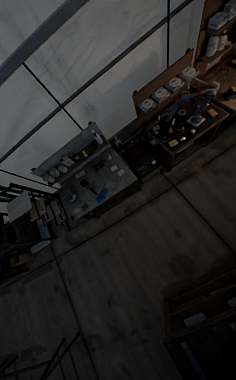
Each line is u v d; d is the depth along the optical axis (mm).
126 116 2434
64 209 2521
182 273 1935
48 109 1717
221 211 1966
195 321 1414
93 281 2417
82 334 2214
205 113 1713
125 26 1374
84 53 1413
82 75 1579
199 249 1940
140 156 2141
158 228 2260
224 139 2232
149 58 1766
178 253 2034
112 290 2246
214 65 1794
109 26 1317
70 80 1565
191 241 2012
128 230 2452
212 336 1073
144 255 2220
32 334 2548
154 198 2443
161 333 1809
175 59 1947
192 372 1050
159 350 1756
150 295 2009
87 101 1873
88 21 1220
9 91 1382
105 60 1556
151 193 2483
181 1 1397
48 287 2728
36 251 2924
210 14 1220
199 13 1572
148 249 2223
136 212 2491
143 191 2555
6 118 1572
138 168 2164
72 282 2564
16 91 1410
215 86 1603
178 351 1129
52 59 1334
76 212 2041
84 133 1720
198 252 1934
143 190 2560
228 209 1937
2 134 1696
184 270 1936
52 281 2735
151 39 1586
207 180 2167
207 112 1690
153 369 1715
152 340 1823
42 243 2889
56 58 1342
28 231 2688
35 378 2267
